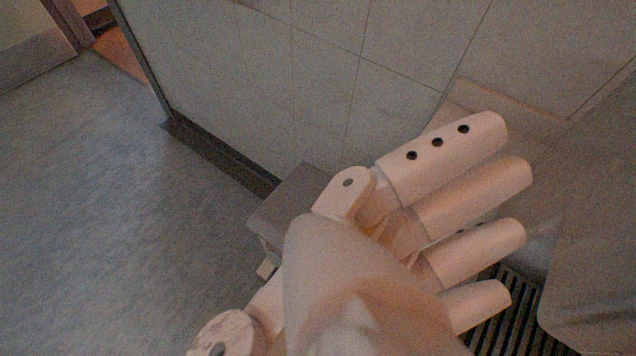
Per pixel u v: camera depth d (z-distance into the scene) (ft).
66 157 5.260
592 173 0.838
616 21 1.263
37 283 4.089
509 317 1.081
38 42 6.111
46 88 6.220
